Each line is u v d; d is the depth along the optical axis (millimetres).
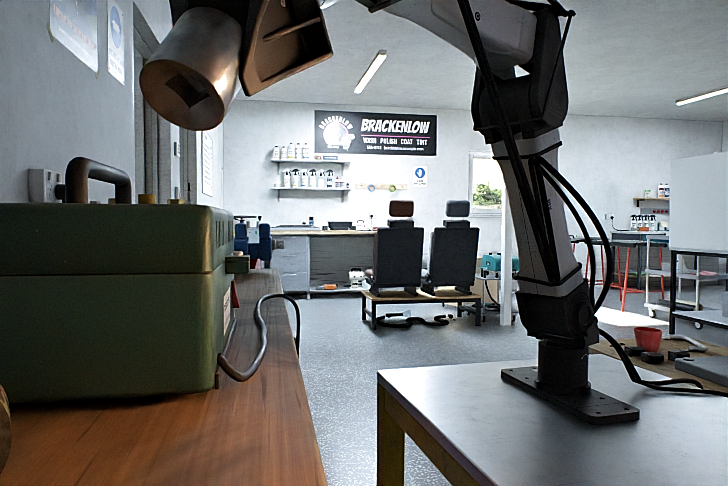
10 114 1237
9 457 304
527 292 666
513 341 4588
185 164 4497
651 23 4427
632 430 579
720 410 642
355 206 7616
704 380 1866
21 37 1294
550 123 576
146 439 330
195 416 369
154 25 2832
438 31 533
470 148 7904
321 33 335
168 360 382
